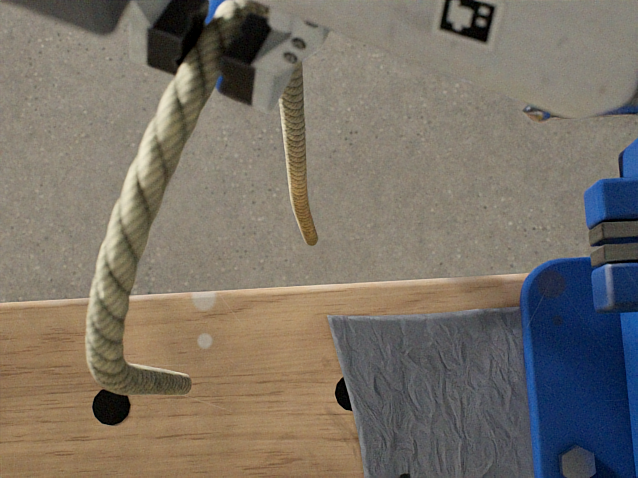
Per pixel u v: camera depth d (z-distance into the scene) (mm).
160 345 583
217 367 581
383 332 582
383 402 577
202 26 312
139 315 585
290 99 468
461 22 243
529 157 1495
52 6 171
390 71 1514
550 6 232
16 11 1530
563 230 1480
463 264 1474
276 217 1485
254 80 297
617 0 224
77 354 582
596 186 469
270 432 576
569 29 234
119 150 1500
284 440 575
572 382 564
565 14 232
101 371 336
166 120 293
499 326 581
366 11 251
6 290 1473
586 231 1479
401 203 1487
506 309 582
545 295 571
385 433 574
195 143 1501
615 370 565
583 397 563
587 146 1496
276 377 580
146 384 402
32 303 587
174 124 293
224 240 1481
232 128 1503
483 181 1490
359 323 583
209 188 1491
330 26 260
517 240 1478
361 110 1506
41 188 1493
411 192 1489
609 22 229
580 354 567
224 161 1497
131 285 306
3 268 1477
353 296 586
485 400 577
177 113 293
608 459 559
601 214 466
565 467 550
